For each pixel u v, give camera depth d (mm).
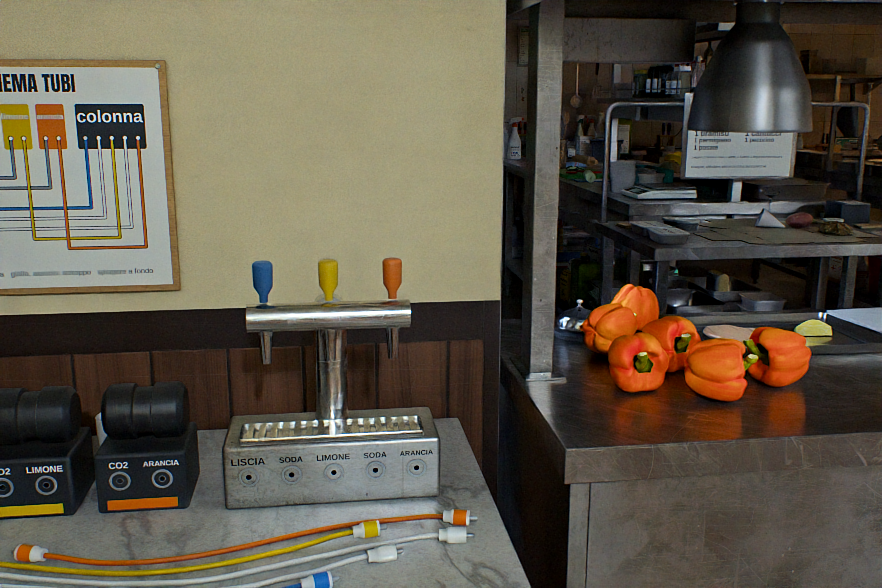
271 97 1195
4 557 917
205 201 1214
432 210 1262
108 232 1197
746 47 1189
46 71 1140
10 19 1128
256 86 1189
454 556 921
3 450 1008
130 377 1256
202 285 1240
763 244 2767
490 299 1305
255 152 1209
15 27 1130
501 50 1224
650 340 1169
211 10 1159
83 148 1168
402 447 1033
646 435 1044
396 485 1043
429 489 1050
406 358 1308
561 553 1073
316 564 904
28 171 1165
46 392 1016
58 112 1153
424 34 1205
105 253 1203
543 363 1265
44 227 1184
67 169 1171
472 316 1307
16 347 1223
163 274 1220
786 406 1143
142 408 1021
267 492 1022
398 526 985
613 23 1287
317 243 1249
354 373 1302
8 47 1135
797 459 1050
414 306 1291
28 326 1219
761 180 3600
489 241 1285
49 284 1202
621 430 1060
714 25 3252
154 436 1050
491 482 1370
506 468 1394
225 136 1198
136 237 1204
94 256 1202
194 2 1154
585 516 1038
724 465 1037
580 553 1048
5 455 994
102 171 1178
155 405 1019
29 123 1151
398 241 1265
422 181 1251
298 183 1226
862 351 1374
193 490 1058
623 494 1038
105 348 1241
